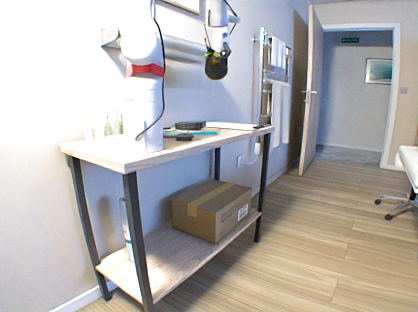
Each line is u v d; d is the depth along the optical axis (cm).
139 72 55.5
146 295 63.2
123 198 81.0
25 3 52.4
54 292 71.9
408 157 99.4
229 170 163.4
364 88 374.3
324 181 238.4
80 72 71.9
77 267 79.8
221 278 104.9
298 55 255.0
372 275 98.5
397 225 143.1
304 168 263.8
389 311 74.2
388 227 141.9
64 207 74.3
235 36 143.1
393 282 91.0
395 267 101.4
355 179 242.4
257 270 110.3
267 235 142.5
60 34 63.5
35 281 66.1
